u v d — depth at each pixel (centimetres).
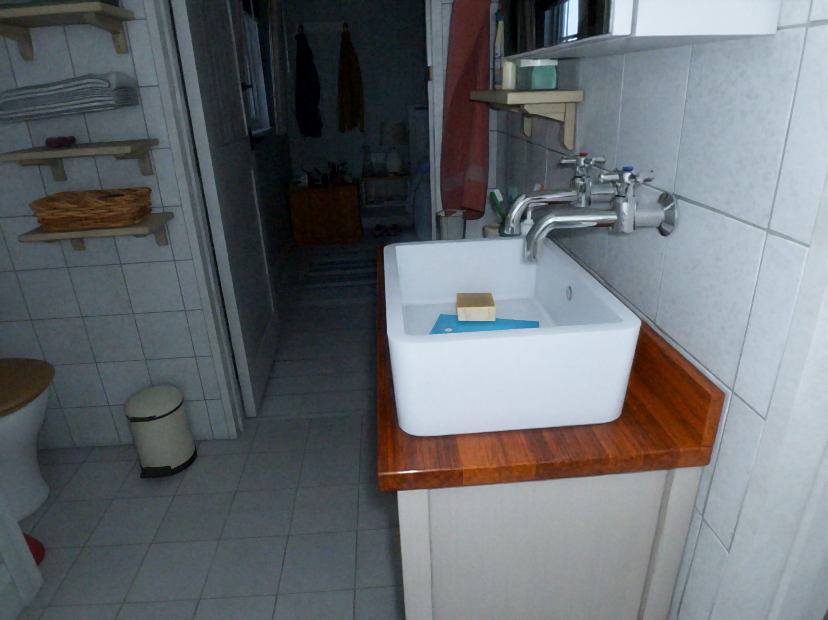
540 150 118.2
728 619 57.6
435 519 63.4
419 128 450.1
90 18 129.4
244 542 151.4
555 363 59.4
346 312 305.4
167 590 136.9
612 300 65.8
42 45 144.6
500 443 61.5
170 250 169.2
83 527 158.3
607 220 65.2
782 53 45.1
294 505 164.9
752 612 57.2
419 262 93.5
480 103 138.2
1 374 156.0
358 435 196.9
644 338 71.2
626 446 59.8
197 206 168.6
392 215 482.3
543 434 62.6
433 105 159.1
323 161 460.6
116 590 137.2
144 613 130.7
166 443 175.1
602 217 65.2
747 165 50.9
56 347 179.7
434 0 146.5
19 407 145.4
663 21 44.6
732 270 54.3
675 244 65.0
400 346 57.9
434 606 69.2
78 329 177.6
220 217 178.7
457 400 60.7
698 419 59.2
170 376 186.4
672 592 69.3
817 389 46.1
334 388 228.6
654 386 69.2
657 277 70.0
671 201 64.1
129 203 151.0
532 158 124.9
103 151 137.7
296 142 453.2
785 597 54.9
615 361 59.8
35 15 124.9
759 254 50.1
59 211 144.8
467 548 65.5
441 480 58.4
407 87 441.6
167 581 139.5
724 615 58.4
